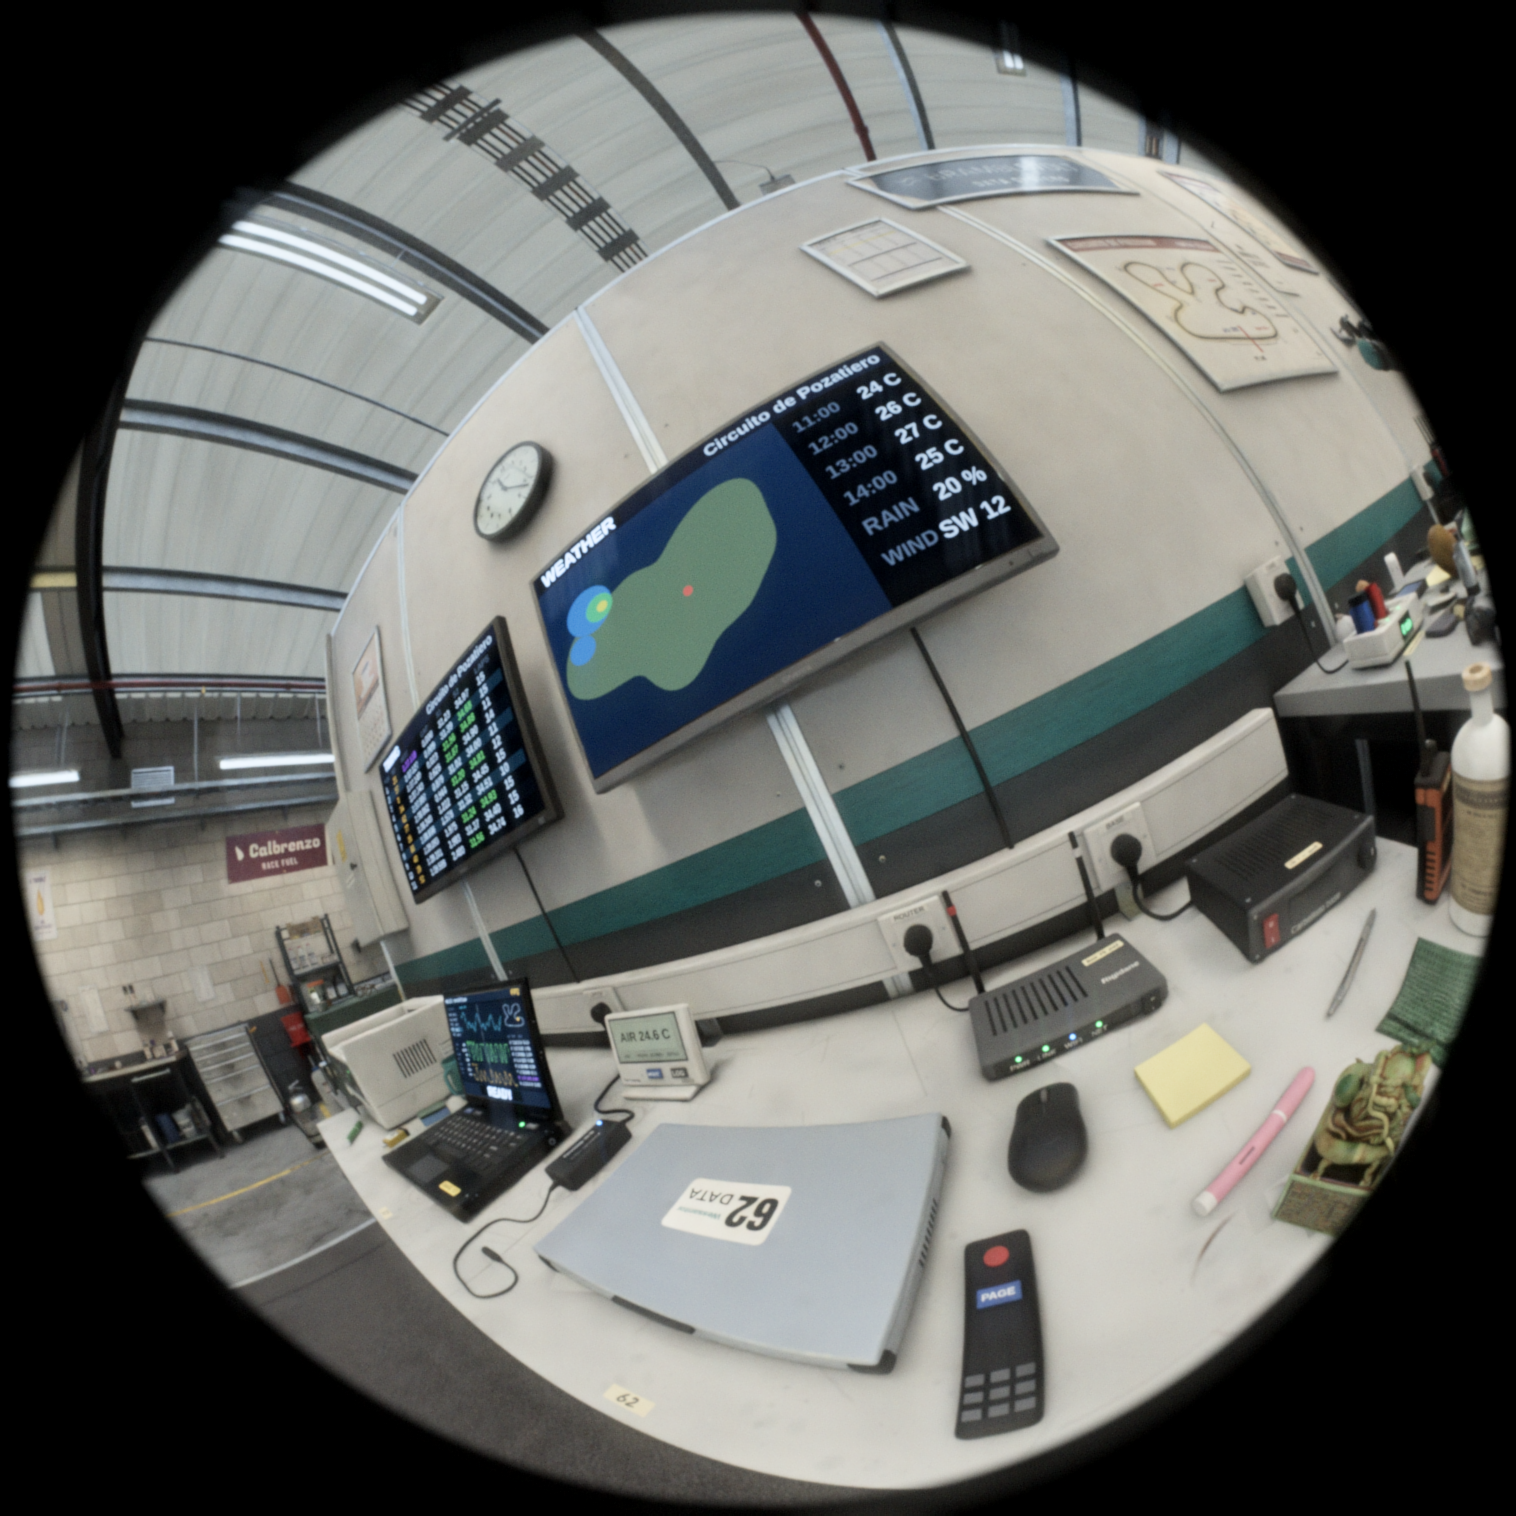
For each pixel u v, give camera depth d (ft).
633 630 2.002
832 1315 0.374
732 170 2.980
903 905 1.726
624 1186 0.963
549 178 1.716
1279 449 0.847
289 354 2.303
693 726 1.908
